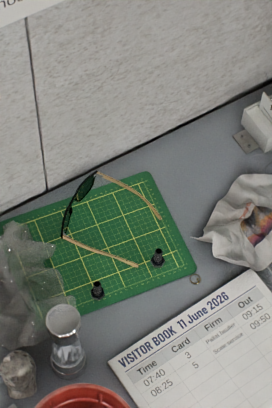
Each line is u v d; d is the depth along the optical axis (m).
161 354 1.461
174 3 1.384
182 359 1.458
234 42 1.576
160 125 1.672
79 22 1.294
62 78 1.382
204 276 1.543
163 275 1.539
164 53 1.482
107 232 1.578
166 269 1.545
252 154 1.667
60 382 1.446
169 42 1.464
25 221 1.586
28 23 1.236
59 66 1.353
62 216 1.592
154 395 1.427
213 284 1.536
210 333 1.481
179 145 1.674
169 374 1.445
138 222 1.589
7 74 1.300
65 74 1.378
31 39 1.267
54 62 1.339
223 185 1.633
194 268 1.547
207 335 1.479
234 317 1.495
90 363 1.463
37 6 1.207
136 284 1.530
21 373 1.355
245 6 1.501
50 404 1.281
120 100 1.525
